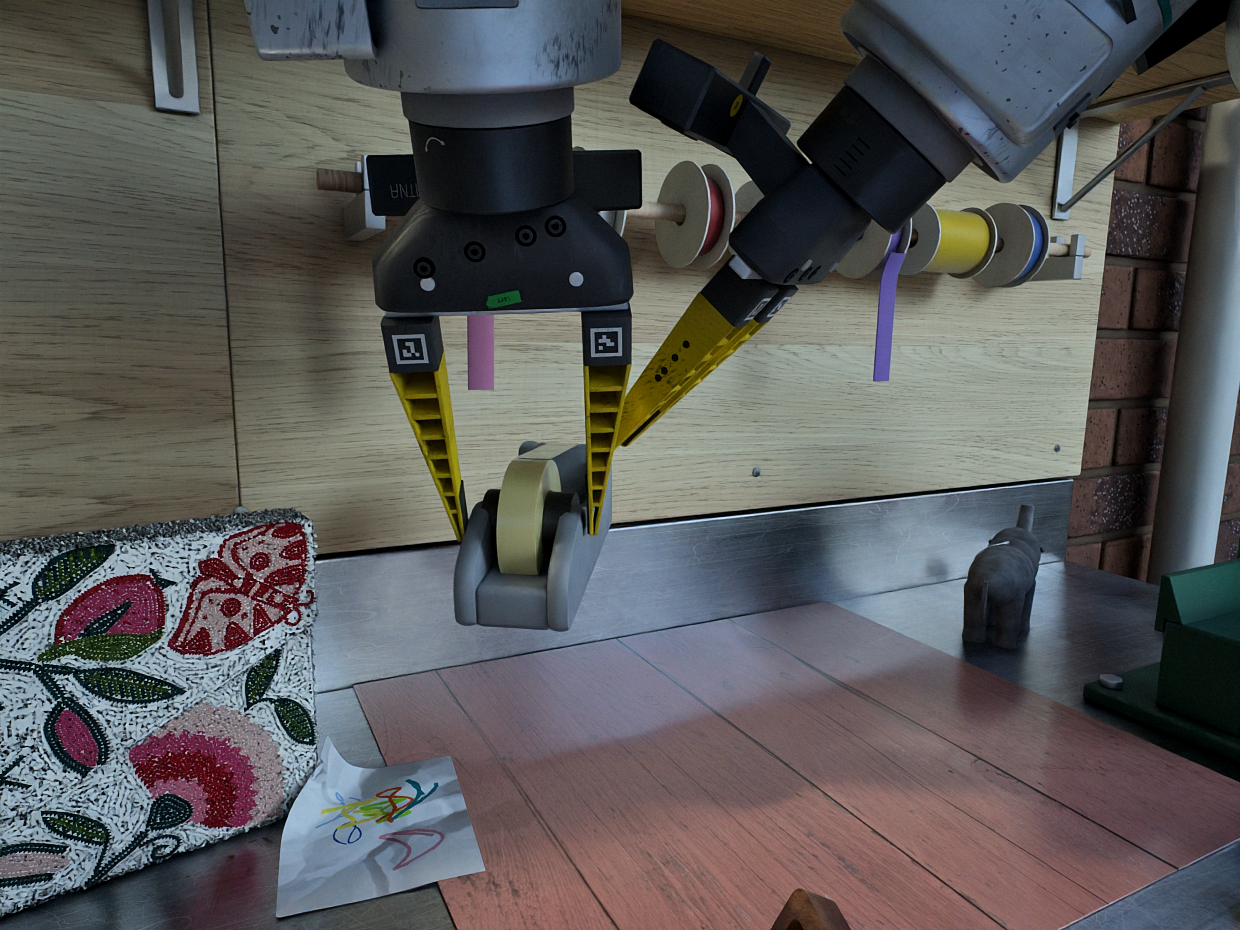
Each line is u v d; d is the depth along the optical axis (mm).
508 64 250
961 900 382
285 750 430
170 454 517
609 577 690
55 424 486
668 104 323
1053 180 856
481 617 391
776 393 732
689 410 692
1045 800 466
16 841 360
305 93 520
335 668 594
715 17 609
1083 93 286
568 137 300
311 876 391
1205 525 993
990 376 859
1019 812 453
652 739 528
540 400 628
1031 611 793
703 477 710
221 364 522
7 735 346
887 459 809
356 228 503
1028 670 652
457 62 248
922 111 313
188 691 390
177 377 512
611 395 374
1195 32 325
